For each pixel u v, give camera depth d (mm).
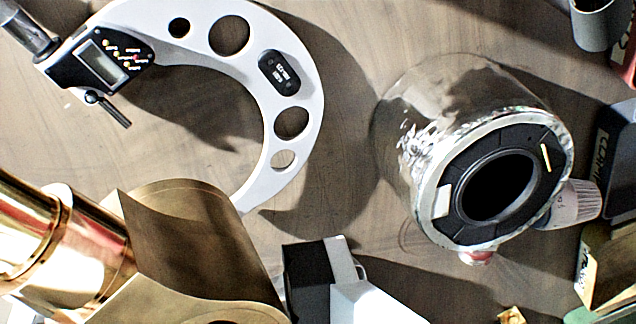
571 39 539
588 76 571
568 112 589
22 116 422
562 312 797
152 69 432
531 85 554
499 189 503
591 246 685
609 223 688
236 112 474
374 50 481
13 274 100
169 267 114
